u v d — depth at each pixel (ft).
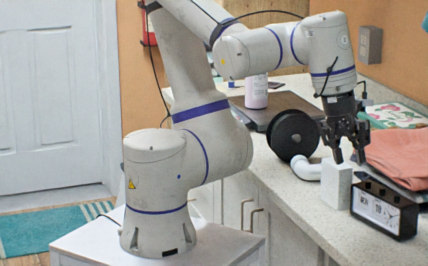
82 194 14.987
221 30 6.355
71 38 14.525
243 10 10.688
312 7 10.911
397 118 8.401
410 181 6.880
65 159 15.107
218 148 7.371
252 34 6.265
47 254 12.918
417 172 6.985
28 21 14.163
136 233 7.242
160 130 7.332
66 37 14.471
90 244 7.415
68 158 15.120
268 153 8.314
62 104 14.799
